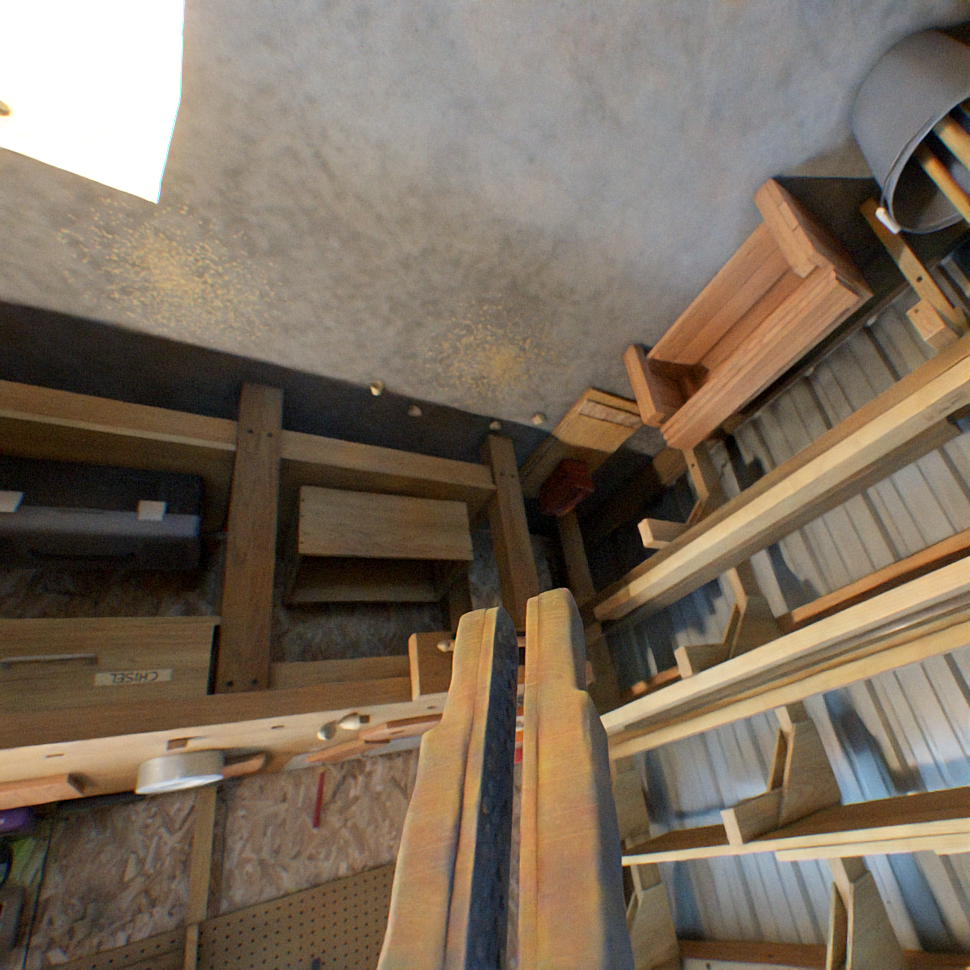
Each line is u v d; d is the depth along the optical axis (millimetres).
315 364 1369
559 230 1210
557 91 971
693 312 1459
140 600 1494
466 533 1643
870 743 1435
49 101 223
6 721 771
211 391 1364
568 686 111
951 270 1402
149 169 252
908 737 1357
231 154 933
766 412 1803
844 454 1061
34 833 1182
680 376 1687
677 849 1257
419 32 853
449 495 1660
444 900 82
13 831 1015
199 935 1227
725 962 1556
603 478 2242
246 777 1429
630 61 958
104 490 1172
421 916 81
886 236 1291
